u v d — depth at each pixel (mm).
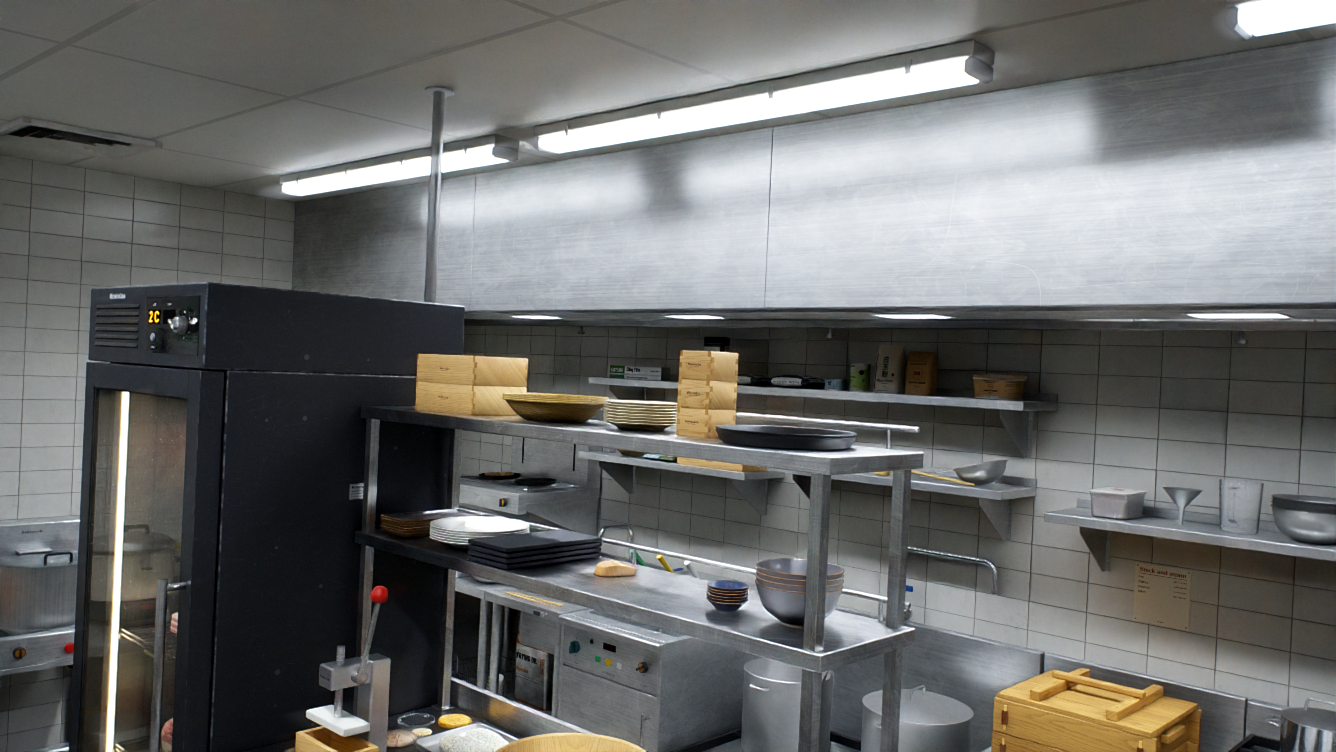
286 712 2565
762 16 2197
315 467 2594
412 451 2795
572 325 5226
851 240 2954
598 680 4052
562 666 4196
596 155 3694
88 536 2854
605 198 3657
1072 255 2522
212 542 2419
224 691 2450
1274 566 3142
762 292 3168
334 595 2646
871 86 2464
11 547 4252
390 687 2775
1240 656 3199
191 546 2391
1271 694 3140
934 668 3852
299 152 3925
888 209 2874
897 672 1893
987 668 3710
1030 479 3650
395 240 4571
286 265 5187
